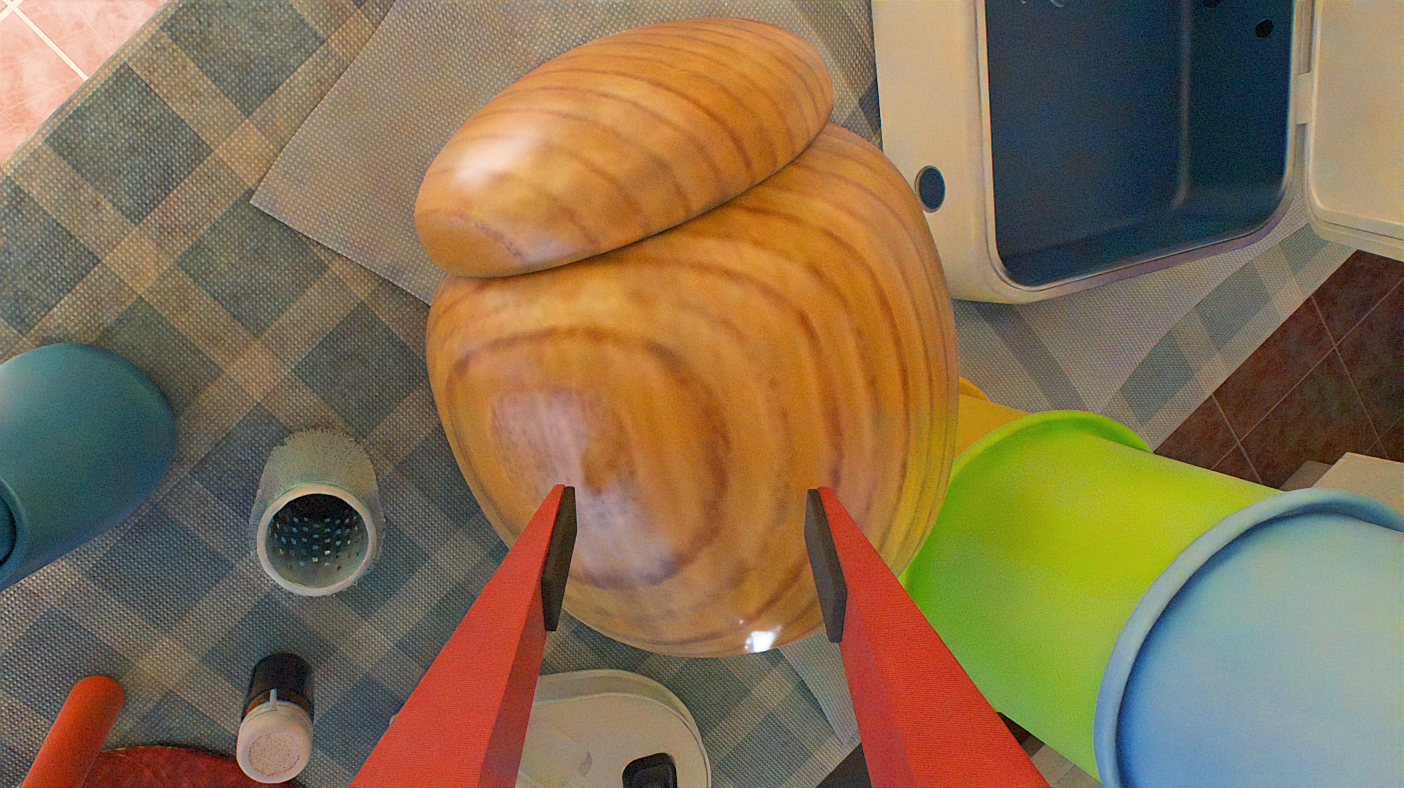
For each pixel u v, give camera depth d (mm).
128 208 237
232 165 241
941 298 175
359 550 223
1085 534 200
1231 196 292
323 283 255
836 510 146
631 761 309
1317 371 1552
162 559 263
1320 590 159
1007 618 211
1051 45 282
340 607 281
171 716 275
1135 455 219
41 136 229
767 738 337
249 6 233
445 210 169
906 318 163
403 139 250
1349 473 1458
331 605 280
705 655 201
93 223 236
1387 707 140
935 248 179
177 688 274
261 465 263
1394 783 136
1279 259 343
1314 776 146
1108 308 327
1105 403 337
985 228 255
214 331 250
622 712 302
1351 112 246
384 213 253
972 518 229
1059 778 1432
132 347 246
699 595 178
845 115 282
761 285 151
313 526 258
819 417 157
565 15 253
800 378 154
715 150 147
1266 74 274
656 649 203
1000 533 220
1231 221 285
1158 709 174
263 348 255
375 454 271
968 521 230
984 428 251
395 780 95
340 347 260
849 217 158
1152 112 298
